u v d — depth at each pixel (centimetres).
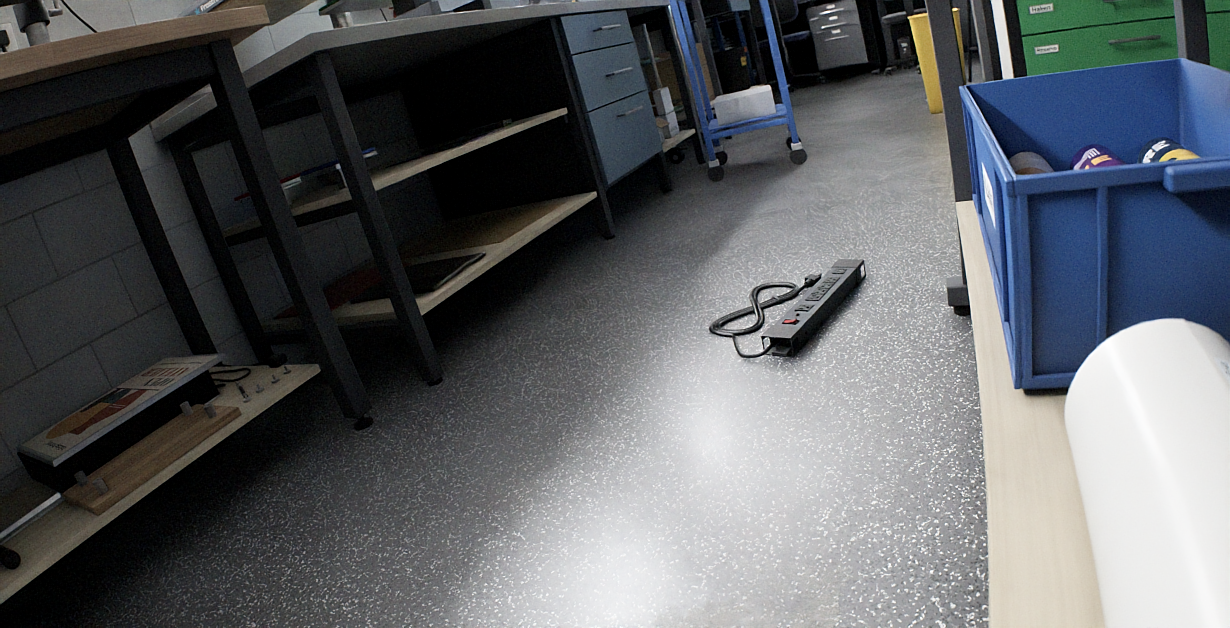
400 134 247.0
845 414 95.9
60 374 137.4
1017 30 177.3
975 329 65.2
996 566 37.5
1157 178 39.9
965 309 110.8
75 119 121.7
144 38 93.7
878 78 477.5
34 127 110.1
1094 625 30.6
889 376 101.5
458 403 139.5
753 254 174.9
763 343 120.5
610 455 104.8
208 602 92.9
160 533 118.3
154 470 103.0
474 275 167.6
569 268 211.8
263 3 159.5
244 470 136.5
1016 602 34.4
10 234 127.9
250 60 189.6
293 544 103.7
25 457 114.0
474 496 104.2
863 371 105.4
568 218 285.3
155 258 152.9
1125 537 25.6
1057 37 172.2
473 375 151.6
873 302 127.7
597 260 211.3
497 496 102.5
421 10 162.4
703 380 119.0
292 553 101.2
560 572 82.0
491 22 173.2
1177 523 22.6
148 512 128.6
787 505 81.5
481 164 246.7
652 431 108.0
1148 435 27.9
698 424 105.9
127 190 146.6
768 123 257.3
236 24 109.4
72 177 141.8
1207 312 41.8
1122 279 44.5
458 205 260.1
